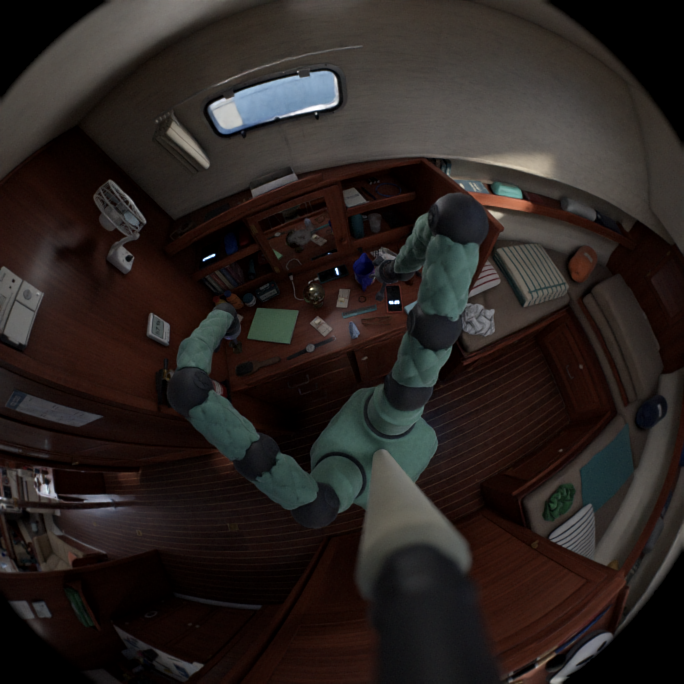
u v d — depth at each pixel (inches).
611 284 30.24
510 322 42.80
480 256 27.42
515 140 19.90
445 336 14.92
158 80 10.79
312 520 16.81
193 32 6.39
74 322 13.76
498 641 7.07
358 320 41.19
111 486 70.33
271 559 52.77
